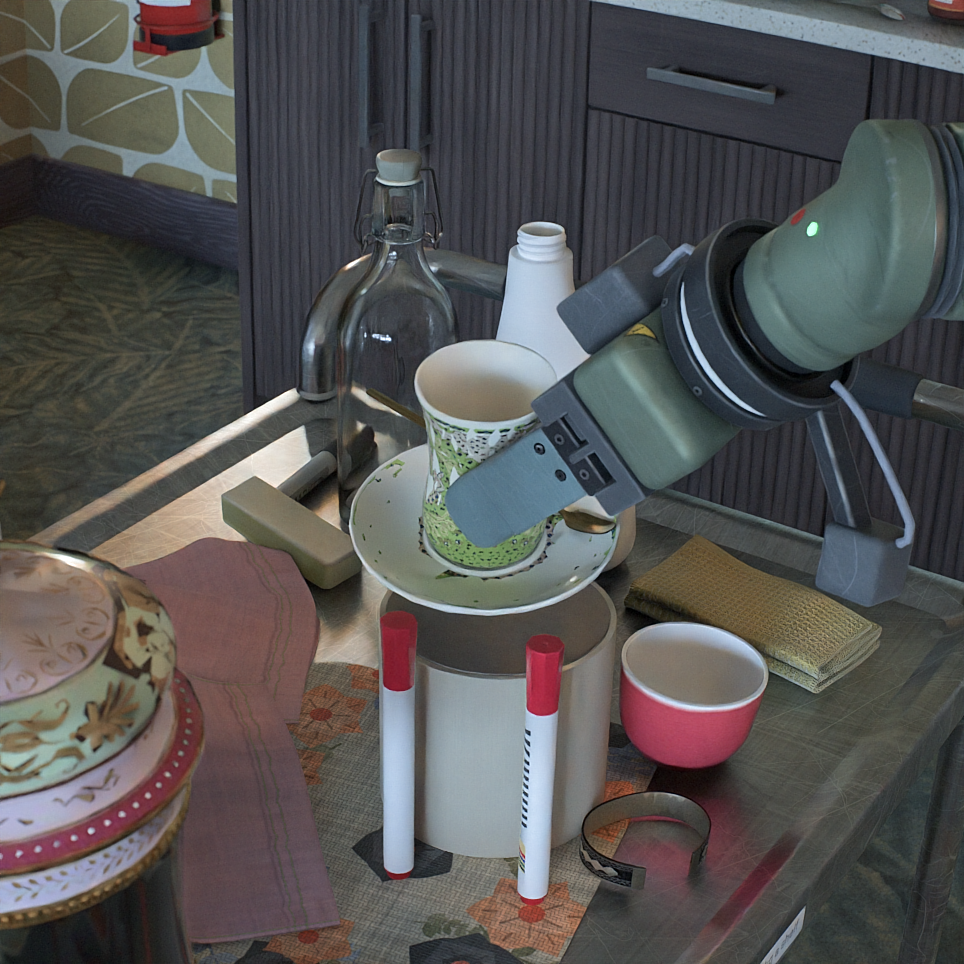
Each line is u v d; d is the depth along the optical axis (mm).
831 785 924
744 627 1024
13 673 460
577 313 660
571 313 661
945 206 545
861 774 921
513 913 837
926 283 553
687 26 2485
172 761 487
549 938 822
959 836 1133
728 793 921
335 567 1077
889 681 1010
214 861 859
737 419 627
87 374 3501
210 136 3889
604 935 827
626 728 927
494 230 2797
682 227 2613
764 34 2426
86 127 4085
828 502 2649
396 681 802
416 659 837
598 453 641
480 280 1296
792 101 2442
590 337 661
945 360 2461
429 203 2845
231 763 923
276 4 2864
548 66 2635
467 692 830
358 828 889
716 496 2753
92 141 4091
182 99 3894
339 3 2797
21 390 3435
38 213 4255
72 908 468
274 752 936
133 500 1157
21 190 4198
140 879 487
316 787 916
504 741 840
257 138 2988
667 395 618
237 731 947
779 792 922
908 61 2305
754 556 1128
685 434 617
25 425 3308
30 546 520
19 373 3500
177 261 4012
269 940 816
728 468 2723
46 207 4232
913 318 571
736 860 875
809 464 2642
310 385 1284
